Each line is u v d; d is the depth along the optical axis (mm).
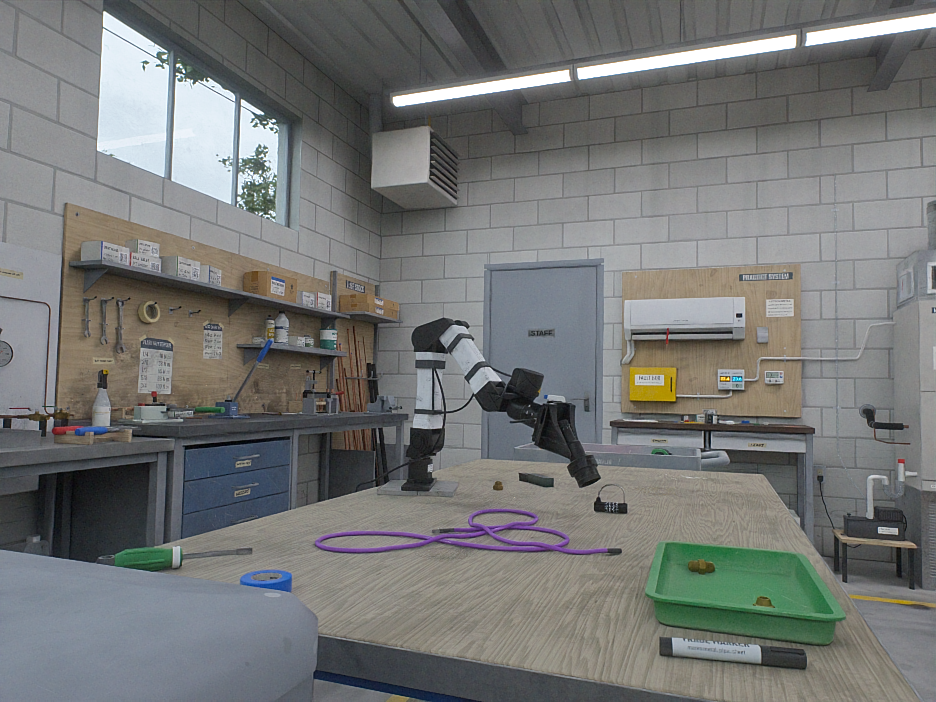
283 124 4637
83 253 2884
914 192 4318
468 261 5387
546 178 5195
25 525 2729
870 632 715
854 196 4438
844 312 4422
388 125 5715
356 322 5228
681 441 4273
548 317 5144
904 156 4350
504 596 817
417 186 4763
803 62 4554
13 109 2680
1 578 560
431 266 5500
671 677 591
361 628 698
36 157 2771
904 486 3997
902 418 4039
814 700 551
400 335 5566
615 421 4398
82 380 2951
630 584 879
